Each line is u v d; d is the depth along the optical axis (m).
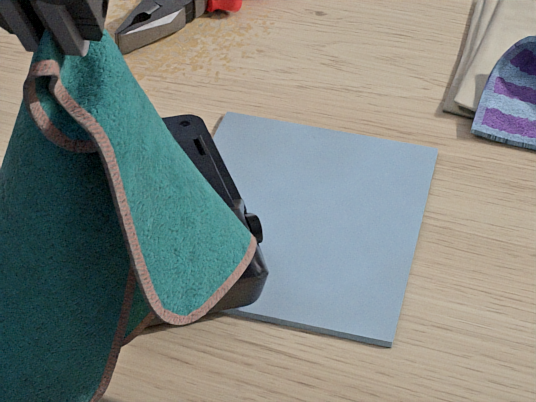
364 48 0.699
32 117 0.327
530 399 0.474
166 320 0.359
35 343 0.375
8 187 0.351
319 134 0.617
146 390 0.472
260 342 0.496
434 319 0.510
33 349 0.376
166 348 0.492
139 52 0.688
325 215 0.562
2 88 0.652
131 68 0.672
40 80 0.321
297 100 0.650
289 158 0.599
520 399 0.474
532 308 0.518
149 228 0.349
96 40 0.316
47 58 0.307
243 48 0.695
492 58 0.678
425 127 0.632
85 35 0.313
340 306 0.510
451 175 0.597
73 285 0.366
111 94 0.331
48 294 0.365
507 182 0.594
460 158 0.610
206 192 0.383
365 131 0.627
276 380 0.479
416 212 0.566
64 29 0.301
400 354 0.493
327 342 0.497
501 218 0.570
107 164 0.328
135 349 0.491
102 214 0.361
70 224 0.354
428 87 0.665
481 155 0.612
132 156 0.338
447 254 0.546
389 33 0.715
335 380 0.479
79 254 0.361
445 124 0.635
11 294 0.365
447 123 0.636
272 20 0.724
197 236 0.371
